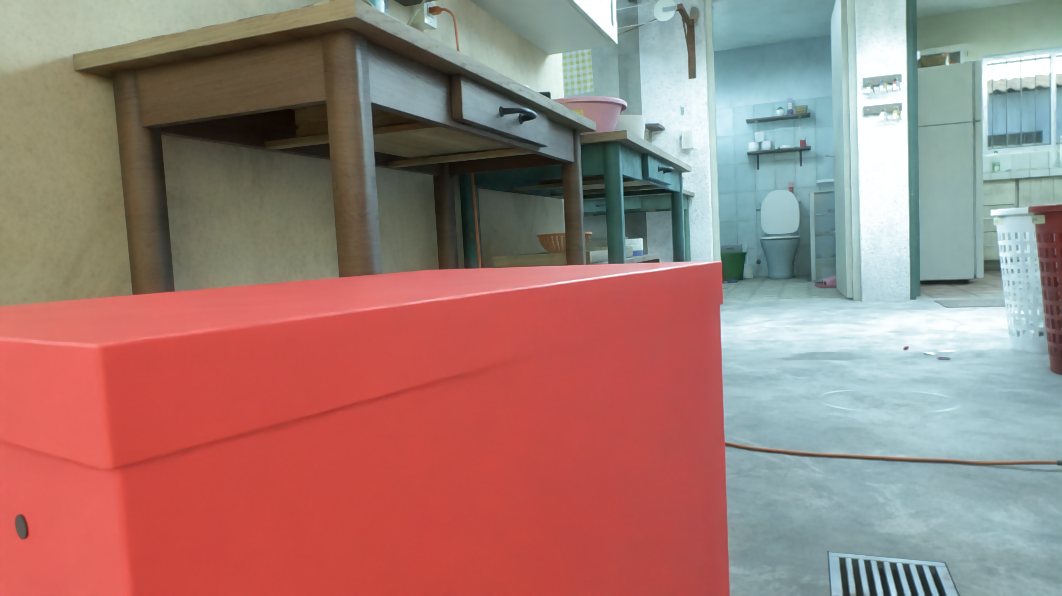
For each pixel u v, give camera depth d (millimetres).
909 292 4456
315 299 380
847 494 1274
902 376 2242
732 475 1407
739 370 2483
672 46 4823
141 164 1092
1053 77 6906
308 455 278
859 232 4587
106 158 1128
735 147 7729
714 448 622
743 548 1079
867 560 1022
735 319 3967
